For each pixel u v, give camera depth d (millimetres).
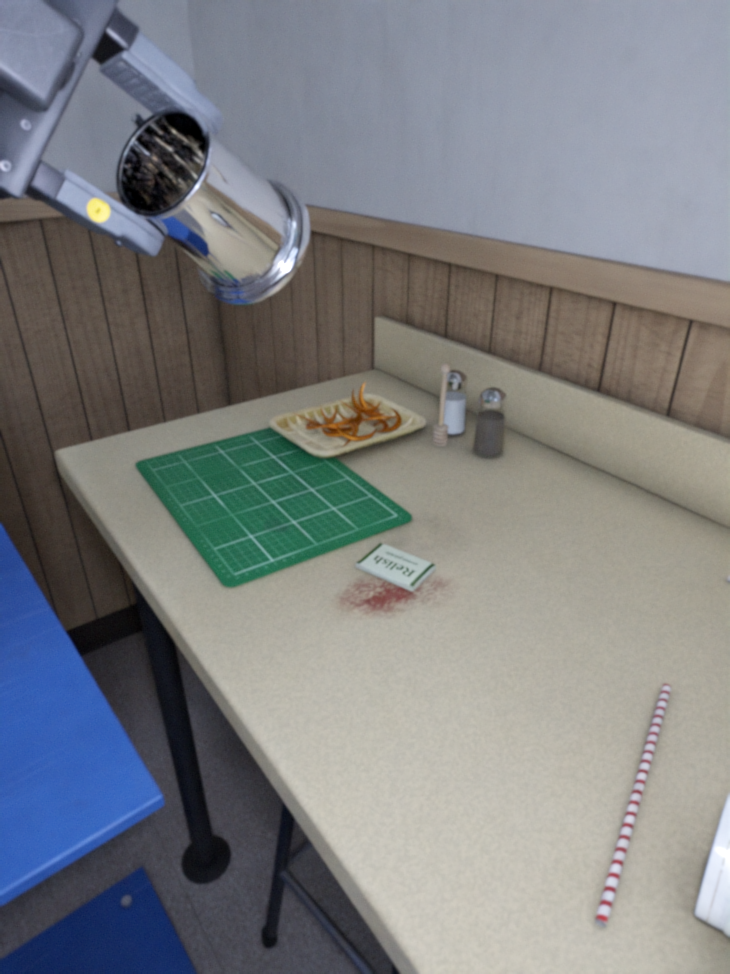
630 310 730
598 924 354
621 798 420
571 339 805
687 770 438
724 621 566
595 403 780
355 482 773
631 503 736
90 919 1202
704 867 381
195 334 1621
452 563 639
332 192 1122
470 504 735
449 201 910
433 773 436
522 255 809
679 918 357
